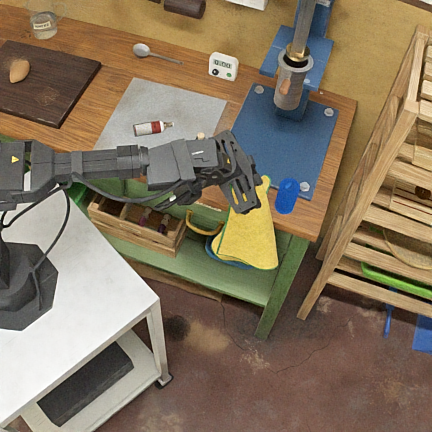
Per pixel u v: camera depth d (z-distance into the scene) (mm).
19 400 992
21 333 1065
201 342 1915
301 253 1332
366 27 1216
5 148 784
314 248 2131
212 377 1851
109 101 1358
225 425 1765
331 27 1255
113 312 1108
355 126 1506
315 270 2094
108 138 1292
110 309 1110
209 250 1687
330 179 1277
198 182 873
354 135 1537
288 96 1097
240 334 1941
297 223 1208
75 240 1187
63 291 1122
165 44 1482
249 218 1126
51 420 1429
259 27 1335
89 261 1163
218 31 1393
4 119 1310
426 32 1130
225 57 1369
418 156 1176
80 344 1066
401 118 1020
